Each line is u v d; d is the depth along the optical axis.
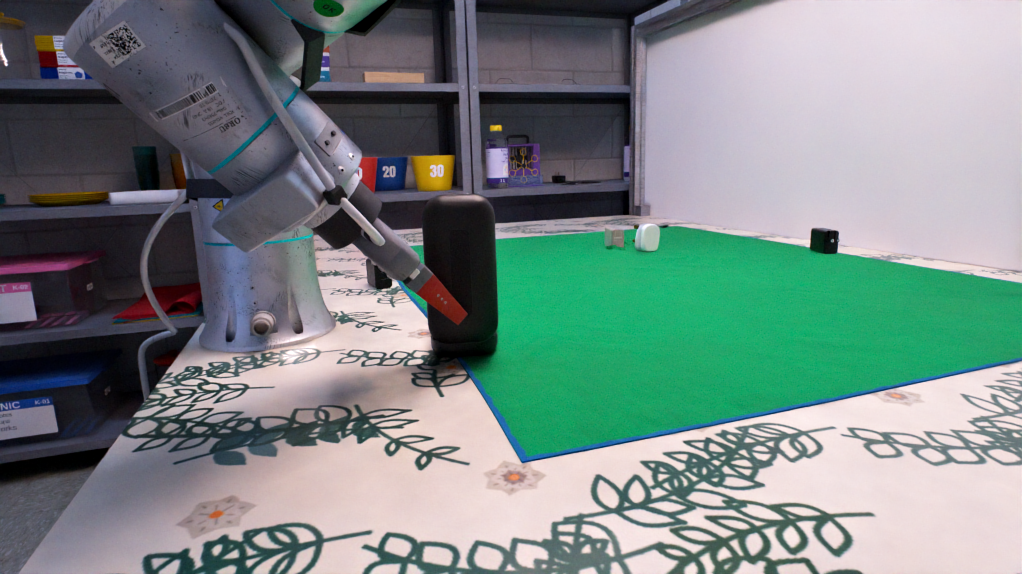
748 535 0.309
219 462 0.403
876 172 1.154
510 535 0.315
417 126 2.450
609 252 1.222
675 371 0.543
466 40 2.010
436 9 2.369
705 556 0.294
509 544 0.308
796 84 1.324
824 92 1.254
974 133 0.976
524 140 2.603
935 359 0.554
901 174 1.104
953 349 0.580
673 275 0.976
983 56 0.953
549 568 0.289
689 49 1.684
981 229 0.978
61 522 0.339
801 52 1.303
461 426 0.447
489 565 0.292
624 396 0.490
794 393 0.486
